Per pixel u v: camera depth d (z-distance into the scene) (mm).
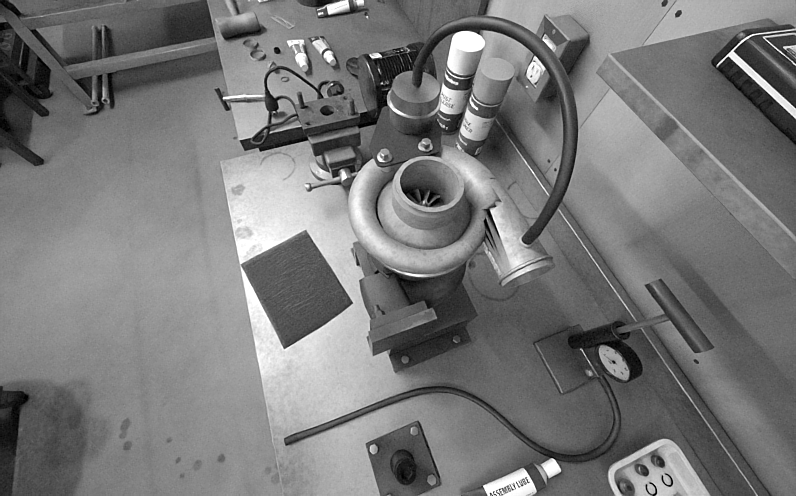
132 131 1907
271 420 507
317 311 585
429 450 500
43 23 1588
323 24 970
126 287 1495
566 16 507
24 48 1989
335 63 868
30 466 1185
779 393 403
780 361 392
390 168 378
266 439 1257
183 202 1710
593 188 573
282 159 737
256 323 572
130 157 1823
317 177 709
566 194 637
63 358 1350
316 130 595
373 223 344
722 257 417
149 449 1225
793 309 366
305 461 486
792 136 236
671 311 376
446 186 363
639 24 426
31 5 2392
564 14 524
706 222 422
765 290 385
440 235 347
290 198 692
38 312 1427
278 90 836
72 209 1660
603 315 610
